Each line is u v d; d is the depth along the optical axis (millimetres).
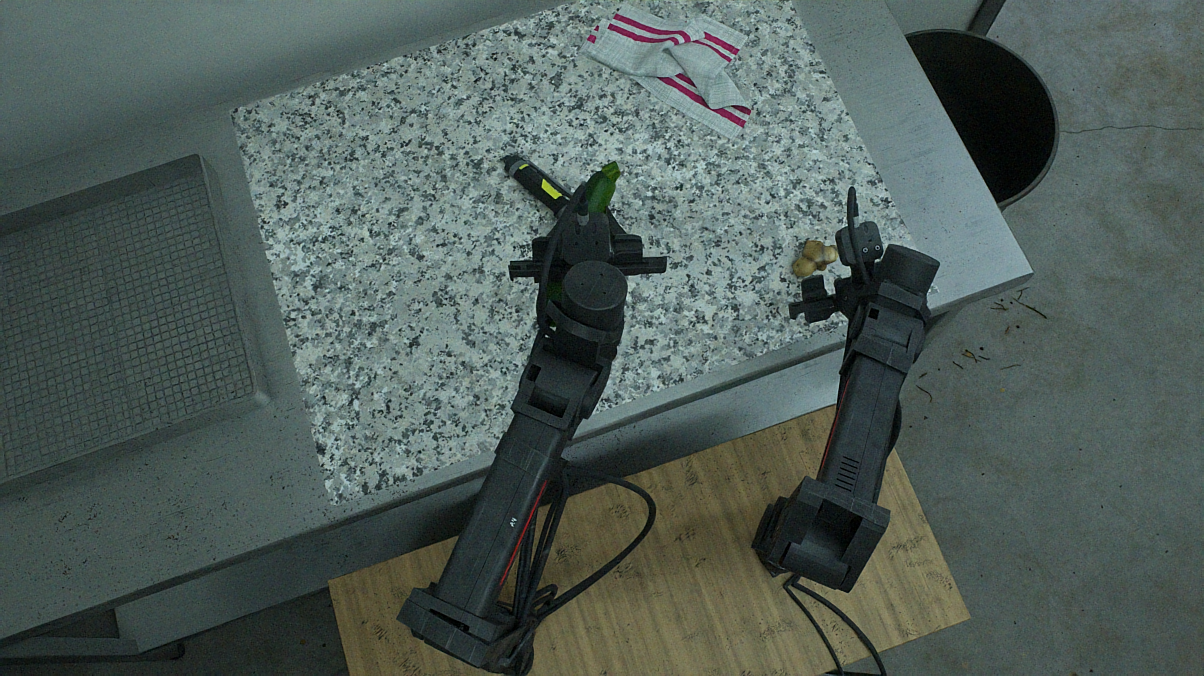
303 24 1420
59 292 1370
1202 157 2319
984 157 2080
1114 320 2190
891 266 1055
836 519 905
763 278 1340
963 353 2176
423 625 837
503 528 861
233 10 1347
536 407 903
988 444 2106
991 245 1346
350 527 1893
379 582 1295
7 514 1266
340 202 1401
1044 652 1961
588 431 1279
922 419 2129
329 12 1416
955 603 1261
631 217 1378
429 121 1441
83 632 2037
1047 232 2267
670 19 1488
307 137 1439
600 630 1265
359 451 1277
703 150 1410
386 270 1363
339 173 1417
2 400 1319
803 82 1442
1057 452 2095
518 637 933
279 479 1269
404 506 1903
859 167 1392
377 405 1297
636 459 1919
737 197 1383
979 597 2000
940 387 2152
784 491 1317
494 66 1470
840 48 1462
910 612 1259
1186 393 2128
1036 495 2066
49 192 1424
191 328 1345
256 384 1262
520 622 941
